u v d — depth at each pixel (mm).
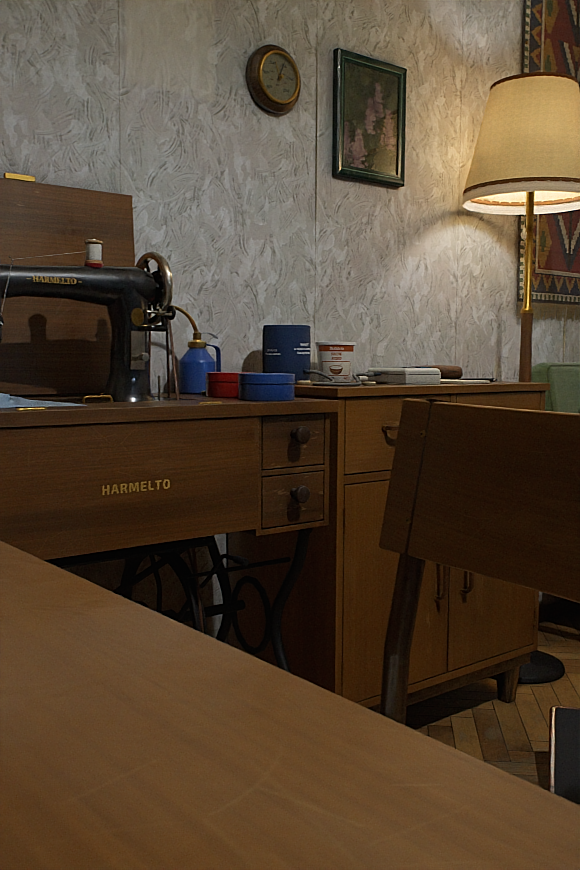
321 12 2102
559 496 762
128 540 1361
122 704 243
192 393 1827
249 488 1501
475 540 828
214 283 1965
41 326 1670
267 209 2043
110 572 1853
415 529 880
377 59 2226
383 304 2302
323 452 1613
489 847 173
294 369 1912
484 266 2549
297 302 2119
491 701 2187
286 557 1677
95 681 260
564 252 2782
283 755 213
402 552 888
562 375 2619
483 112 2497
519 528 792
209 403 1456
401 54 2278
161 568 1932
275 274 2071
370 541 1788
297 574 1661
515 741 1959
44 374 1674
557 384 2597
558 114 2171
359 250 2235
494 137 2222
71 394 1768
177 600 1964
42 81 1684
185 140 1892
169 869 165
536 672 2329
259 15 1990
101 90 1762
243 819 183
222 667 272
